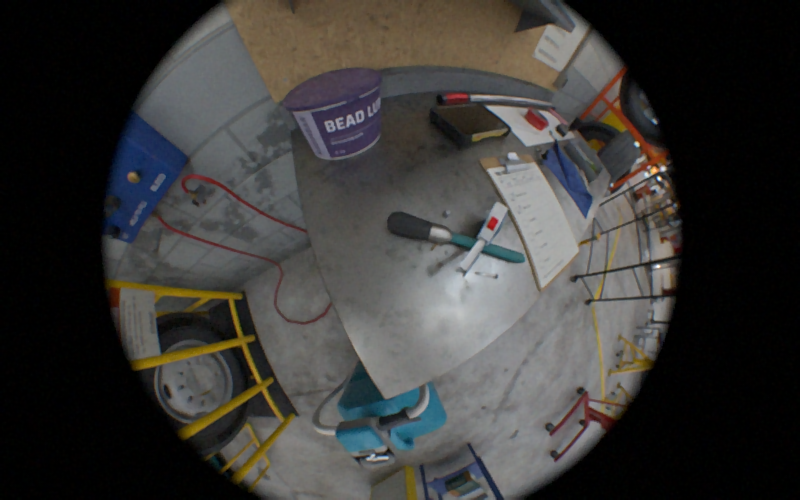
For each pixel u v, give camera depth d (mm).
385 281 240
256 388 601
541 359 855
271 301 1040
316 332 991
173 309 604
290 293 1069
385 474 508
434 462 562
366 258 250
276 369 862
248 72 157
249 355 745
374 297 233
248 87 187
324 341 973
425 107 376
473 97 375
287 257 1123
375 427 225
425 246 256
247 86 183
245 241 680
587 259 1127
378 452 177
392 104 378
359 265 247
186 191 228
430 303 231
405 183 290
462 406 789
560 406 602
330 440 656
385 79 329
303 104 178
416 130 338
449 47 259
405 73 326
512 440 560
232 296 883
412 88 385
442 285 238
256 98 224
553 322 956
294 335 972
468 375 884
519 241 259
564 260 241
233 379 602
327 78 213
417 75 341
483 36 216
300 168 305
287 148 423
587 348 789
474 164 309
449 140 330
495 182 292
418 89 394
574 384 666
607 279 1023
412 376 195
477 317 222
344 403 377
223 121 210
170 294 354
